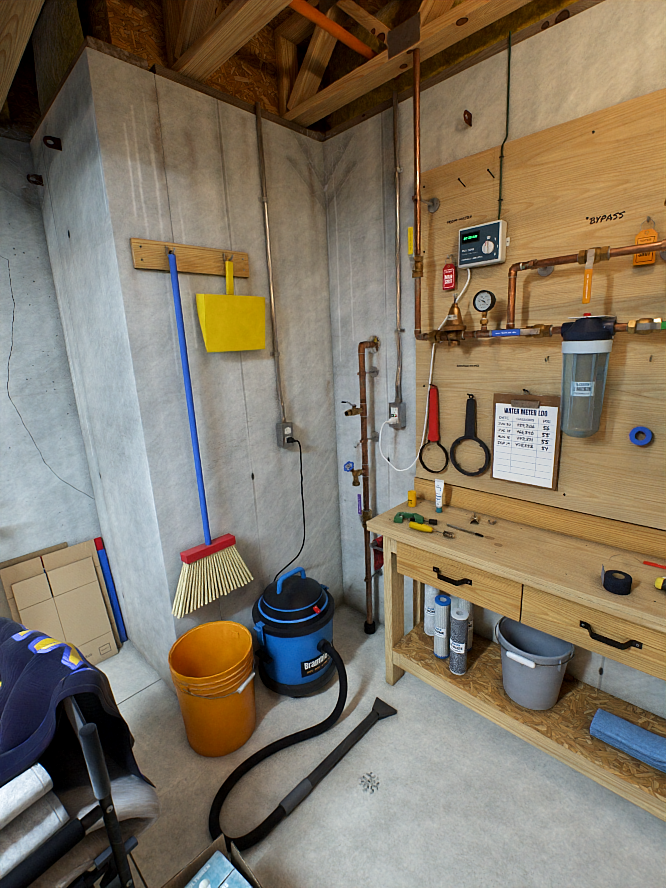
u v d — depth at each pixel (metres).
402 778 1.380
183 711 1.470
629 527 1.273
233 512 1.728
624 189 1.101
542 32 1.181
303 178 1.762
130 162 1.277
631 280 1.132
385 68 1.386
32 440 1.810
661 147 1.032
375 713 1.594
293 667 1.658
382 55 1.359
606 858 1.127
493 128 1.326
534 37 1.197
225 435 1.653
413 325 1.679
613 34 1.075
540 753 1.437
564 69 1.165
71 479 1.942
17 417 1.760
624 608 1.028
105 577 2.059
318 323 1.933
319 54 1.566
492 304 1.292
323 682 1.710
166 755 1.498
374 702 1.652
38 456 1.834
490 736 1.511
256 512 1.815
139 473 1.516
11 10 1.055
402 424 1.782
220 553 1.626
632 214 1.101
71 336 1.763
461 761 1.426
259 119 1.556
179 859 1.179
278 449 1.859
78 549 1.972
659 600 1.041
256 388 1.731
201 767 1.449
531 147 1.231
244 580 1.718
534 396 1.354
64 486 1.924
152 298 1.381
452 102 1.396
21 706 0.810
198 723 1.442
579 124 1.139
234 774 1.389
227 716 1.451
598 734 1.268
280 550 1.947
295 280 1.803
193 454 1.564
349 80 1.464
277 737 1.552
